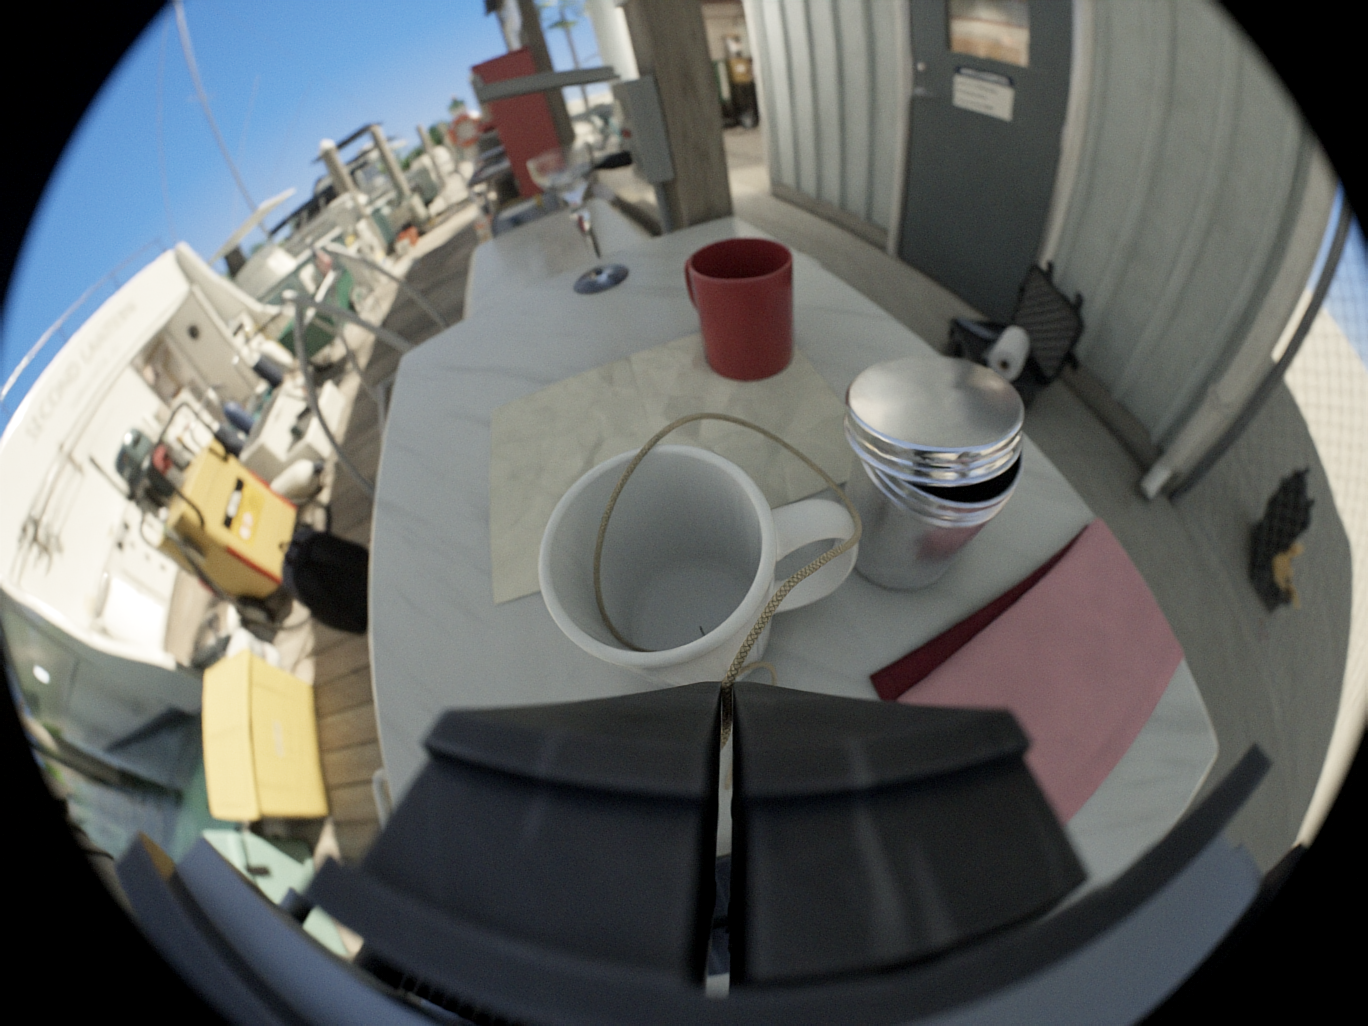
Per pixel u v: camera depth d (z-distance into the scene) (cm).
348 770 88.1
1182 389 74.0
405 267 371.7
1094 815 11.0
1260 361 34.8
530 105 110.9
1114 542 19.2
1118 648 15.8
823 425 30.5
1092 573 19.0
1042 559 21.4
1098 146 60.8
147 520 133.0
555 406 36.7
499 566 28.0
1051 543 21.8
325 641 118.7
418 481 34.9
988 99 87.5
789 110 197.2
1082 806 11.8
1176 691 12.7
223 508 97.5
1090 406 121.6
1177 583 75.1
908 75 110.7
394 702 22.8
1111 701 14.2
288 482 155.7
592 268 53.0
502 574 27.6
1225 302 43.0
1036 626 18.5
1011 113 83.4
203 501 86.0
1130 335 90.5
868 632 21.7
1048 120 71.4
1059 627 18.0
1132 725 12.9
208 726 60.6
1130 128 43.6
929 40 86.5
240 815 43.5
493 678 23.3
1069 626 17.8
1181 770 9.1
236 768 53.3
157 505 93.9
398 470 36.4
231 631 130.2
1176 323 67.5
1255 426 87.1
